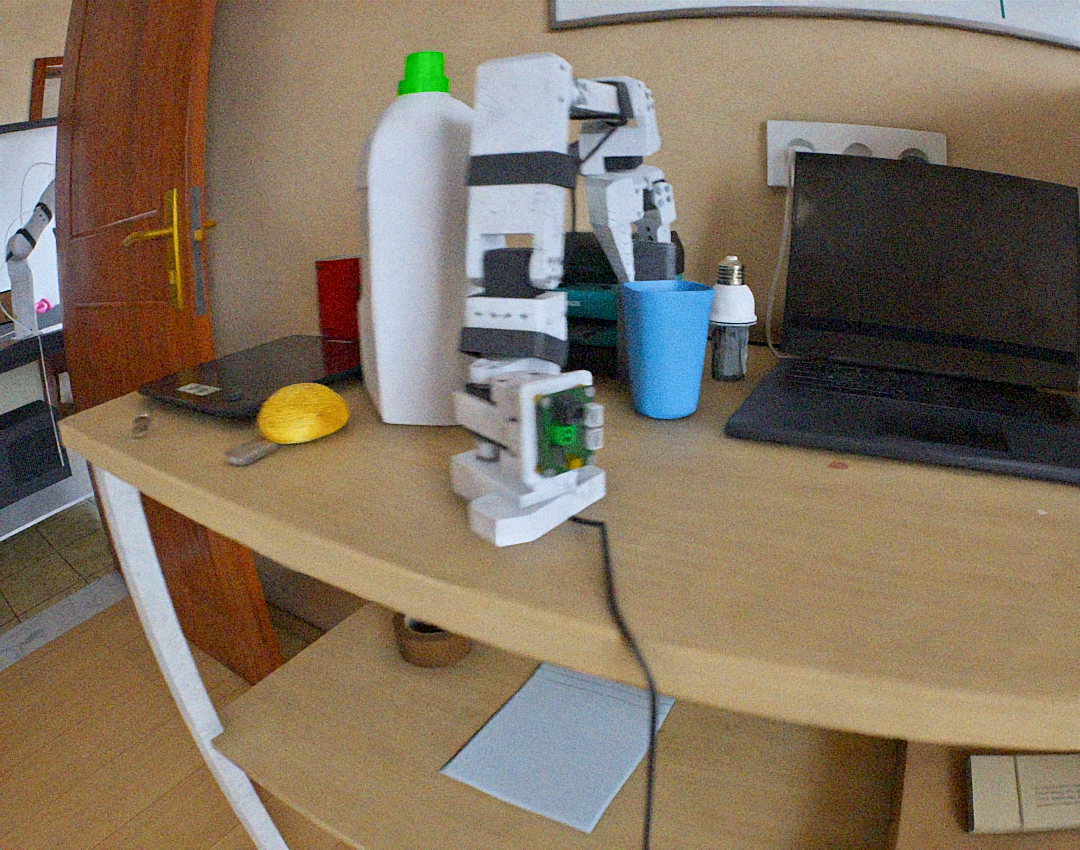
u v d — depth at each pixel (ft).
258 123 3.663
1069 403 1.739
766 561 1.064
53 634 4.291
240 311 4.184
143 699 3.875
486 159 1.225
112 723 3.511
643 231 1.926
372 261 1.564
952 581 0.964
